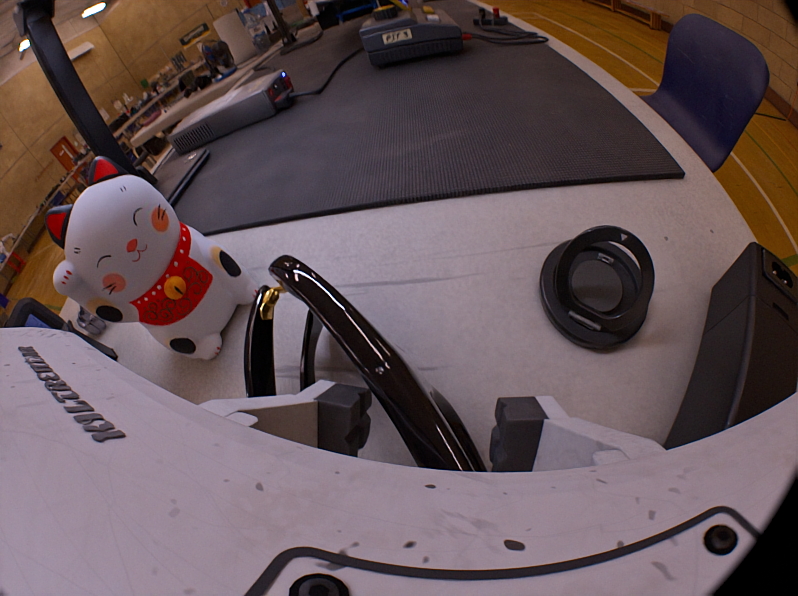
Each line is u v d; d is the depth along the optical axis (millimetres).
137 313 127
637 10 2184
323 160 239
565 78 215
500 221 149
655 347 78
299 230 199
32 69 5463
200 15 8620
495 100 220
